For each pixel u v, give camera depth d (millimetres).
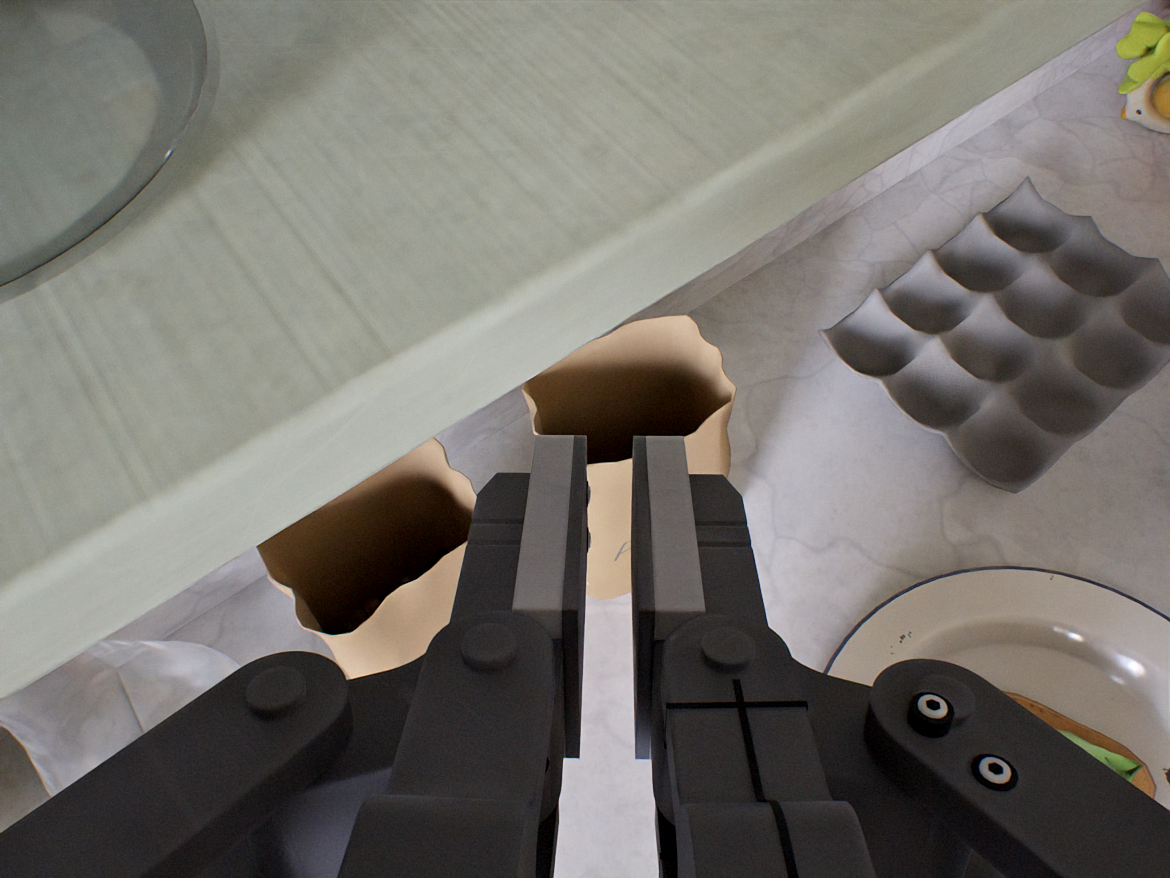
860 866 64
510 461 596
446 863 64
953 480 568
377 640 406
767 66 168
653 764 96
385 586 518
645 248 154
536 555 103
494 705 83
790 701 83
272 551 419
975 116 695
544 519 108
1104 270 631
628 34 175
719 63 169
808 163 166
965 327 603
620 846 474
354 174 161
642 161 158
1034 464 553
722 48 171
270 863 87
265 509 142
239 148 166
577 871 470
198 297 149
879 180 676
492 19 180
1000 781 75
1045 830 72
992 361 607
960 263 645
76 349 145
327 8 186
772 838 66
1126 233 658
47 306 150
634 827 479
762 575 545
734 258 631
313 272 150
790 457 584
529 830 71
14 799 507
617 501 448
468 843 66
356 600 504
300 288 148
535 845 76
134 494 130
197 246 154
